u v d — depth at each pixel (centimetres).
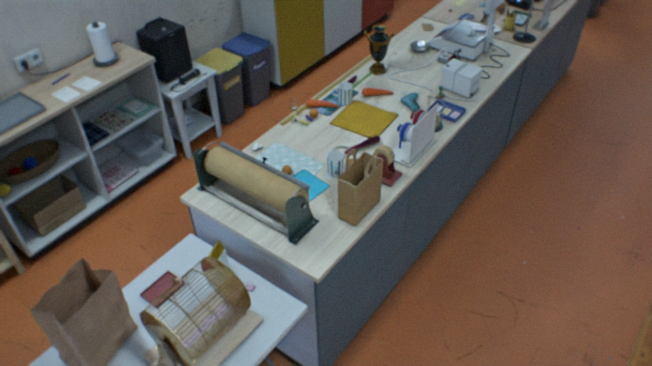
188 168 407.8
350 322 276.2
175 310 227.2
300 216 231.3
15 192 318.0
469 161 339.4
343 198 231.2
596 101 461.4
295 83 491.1
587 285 321.8
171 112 435.8
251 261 248.7
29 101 315.9
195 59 424.2
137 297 232.5
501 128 373.0
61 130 350.8
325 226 238.5
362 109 302.0
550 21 376.7
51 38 331.2
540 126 437.1
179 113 387.7
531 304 313.0
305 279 227.1
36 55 325.1
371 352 292.9
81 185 381.6
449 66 308.9
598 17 576.2
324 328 250.2
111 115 372.2
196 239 256.4
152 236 358.0
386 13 570.1
